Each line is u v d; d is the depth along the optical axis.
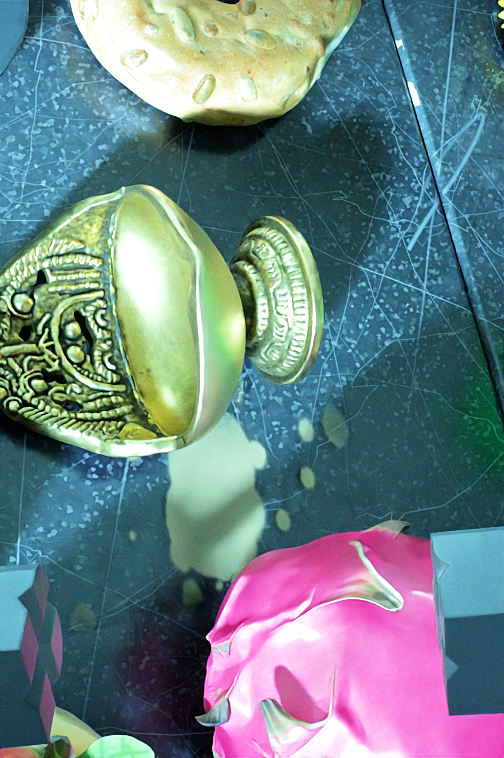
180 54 0.377
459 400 0.411
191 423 0.342
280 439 0.390
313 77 0.405
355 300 0.408
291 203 0.408
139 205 0.364
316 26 0.392
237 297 0.350
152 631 0.365
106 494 0.370
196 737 0.363
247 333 0.364
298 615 0.305
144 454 0.350
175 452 0.379
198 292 0.329
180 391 0.372
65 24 0.397
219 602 0.373
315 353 0.358
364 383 0.402
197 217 0.397
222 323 0.337
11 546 0.359
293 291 0.354
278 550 0.332
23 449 0.365
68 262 0.369
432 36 0.438
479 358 0.417
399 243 0.417
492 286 0.424
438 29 0.439
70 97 0.393
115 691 0.359
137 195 0.358
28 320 0.364
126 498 0.371
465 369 0.414
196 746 0.362
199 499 0.377
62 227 0.364
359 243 0.412
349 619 0.305
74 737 0.316
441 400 0.409
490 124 0.437
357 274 0.410
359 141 0.420
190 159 0.401
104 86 0.397
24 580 0.172
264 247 0.362
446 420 0.408
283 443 0.390
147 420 0.365
